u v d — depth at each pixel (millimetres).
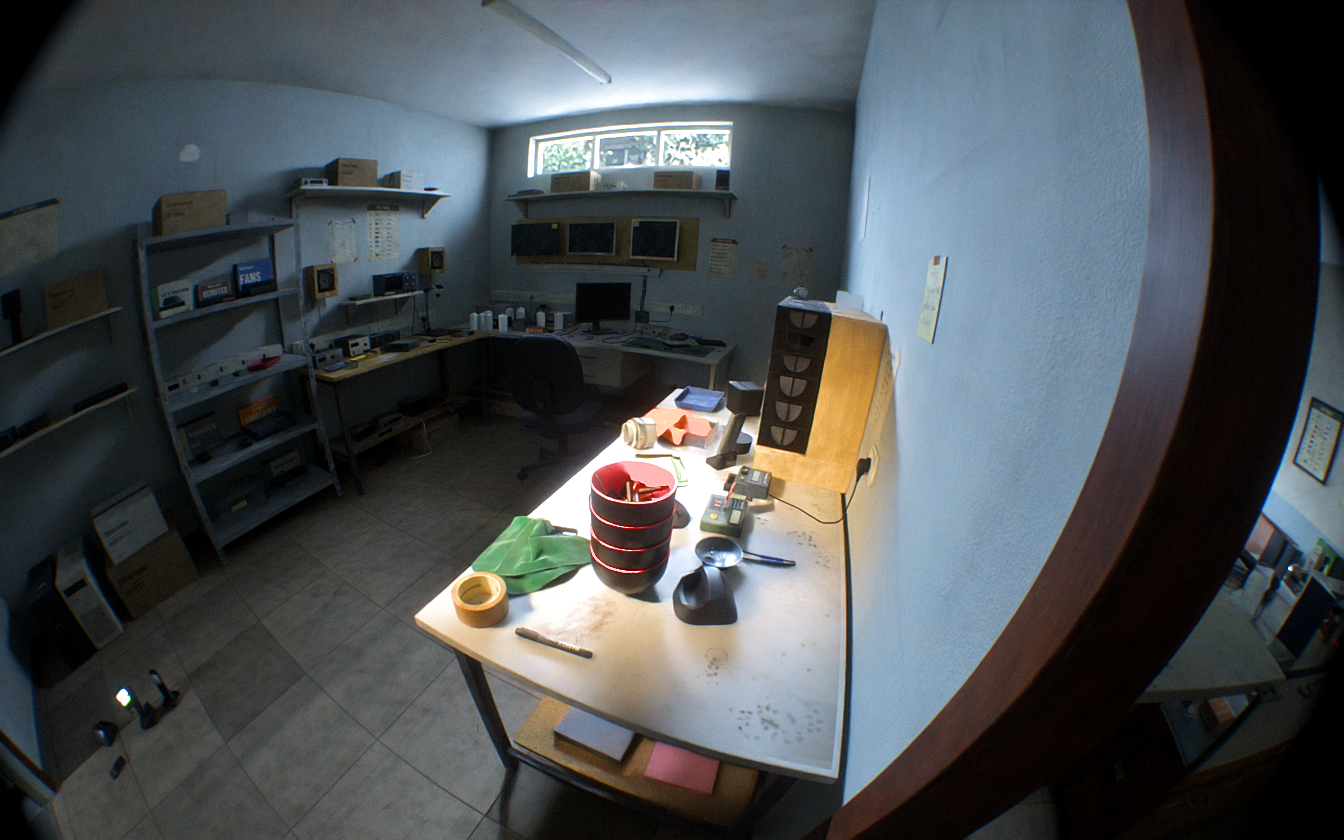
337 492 2198
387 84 1782
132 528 999
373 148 2137
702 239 2945
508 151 3172
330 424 2485
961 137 425
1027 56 194
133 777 400
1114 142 123
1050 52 155
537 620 701
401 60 1522
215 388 1363
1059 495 218
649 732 524
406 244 2729
